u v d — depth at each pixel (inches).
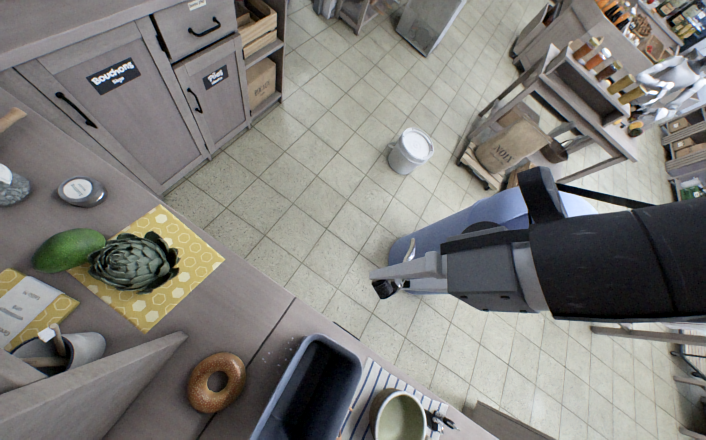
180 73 35.09
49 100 25.10
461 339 64.83
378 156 75.31
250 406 17.89
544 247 5.97
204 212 52.85
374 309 59.14
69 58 23.82
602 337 84.37
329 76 79.01
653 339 70.22
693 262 4.27
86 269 17.15
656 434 78.49
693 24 99.68
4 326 14.71
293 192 61.60
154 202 19.96
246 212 55.96
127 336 16.79
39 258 14.85
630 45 95.69
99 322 16.52
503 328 70.82
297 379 19.31
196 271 19.42
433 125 89.39
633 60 98.22
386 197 71.31
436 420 20.05
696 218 4.44
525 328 73.69
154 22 28.54
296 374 19.40
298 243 57.85
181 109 39.29
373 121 79.40
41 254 14.84
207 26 34.07
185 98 38.88
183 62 34.82
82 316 16.33
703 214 4.42
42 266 15.01
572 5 102.45
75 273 16.89
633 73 100.90
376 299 60.14
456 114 96.54
